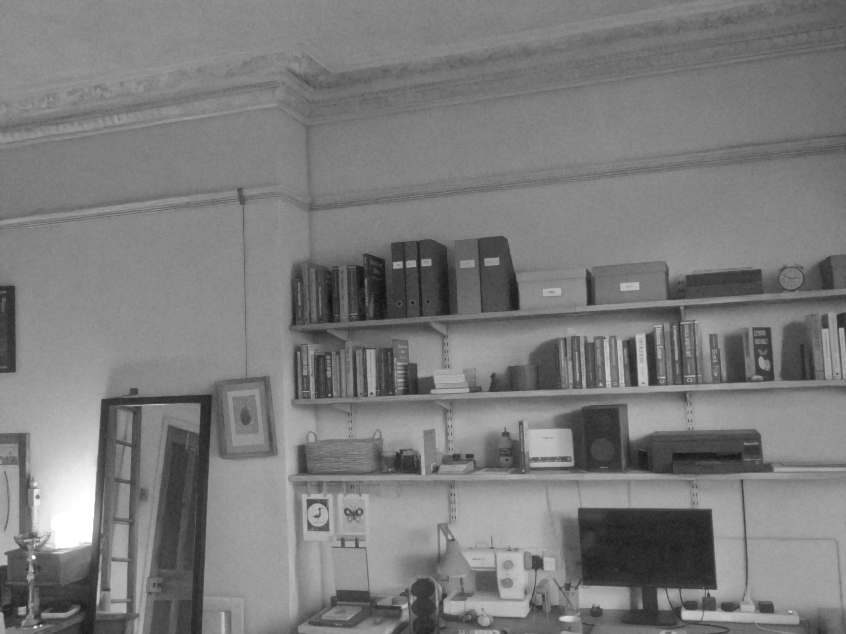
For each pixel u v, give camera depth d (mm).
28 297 3974
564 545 3433
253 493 3543
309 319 3598
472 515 3560
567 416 3461
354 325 3511
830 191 3204
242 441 3552
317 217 3872
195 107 3694
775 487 3201
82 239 3897
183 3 2943
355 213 3813
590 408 3196
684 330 3107
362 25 3187
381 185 3782
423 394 3431
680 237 3365
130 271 3804
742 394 3257
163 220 3766
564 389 3225
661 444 3066
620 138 3463
